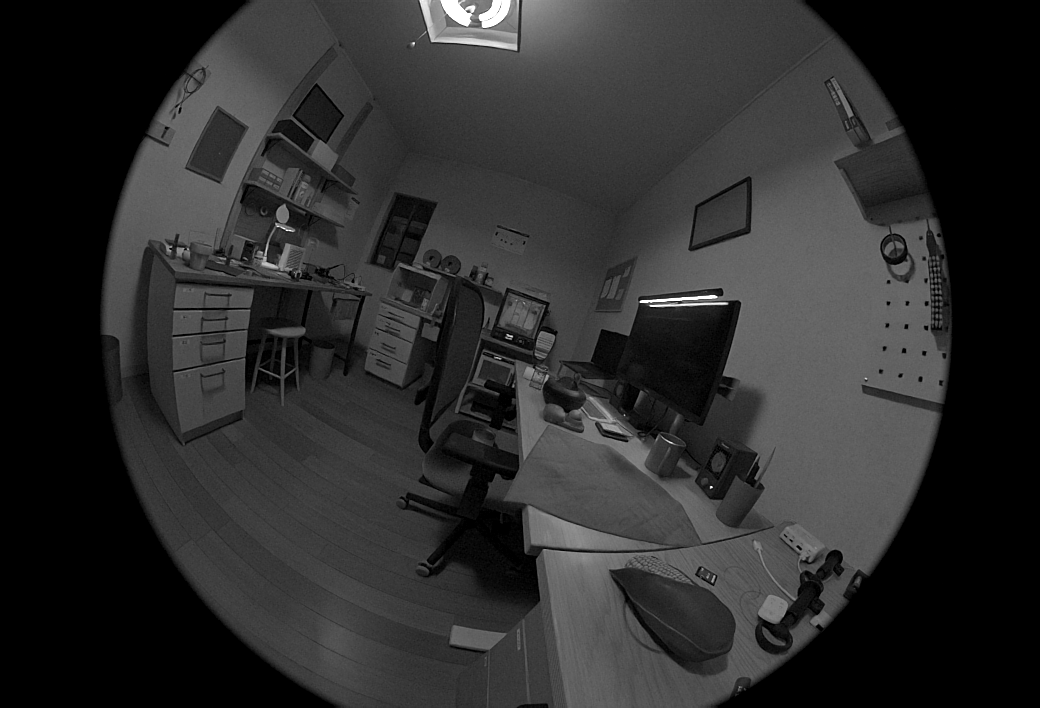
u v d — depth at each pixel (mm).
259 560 248
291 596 222
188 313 358
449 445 508
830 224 327
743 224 706
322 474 758
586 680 54
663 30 502
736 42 367
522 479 356
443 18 536
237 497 368
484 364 2052
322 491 676
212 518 223
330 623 220
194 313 386
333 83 938
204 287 416
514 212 2484
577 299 2564
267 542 323
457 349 845
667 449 470
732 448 395
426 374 2020
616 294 1910
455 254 2472
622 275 1902
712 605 81
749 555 178
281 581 242
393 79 1179
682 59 608
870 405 172
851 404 221
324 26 514
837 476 191
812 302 390
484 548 772
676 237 1235
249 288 651
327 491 692
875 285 190
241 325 642
